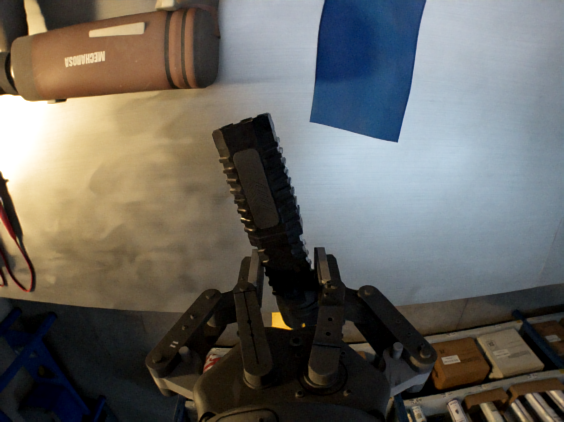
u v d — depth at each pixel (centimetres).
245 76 29.2
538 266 39.8
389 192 34.5
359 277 39.7
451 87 29.2
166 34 21.7
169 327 163.5
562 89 28.4
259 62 28.6
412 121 31.0
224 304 16.7
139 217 35.9
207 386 11.7
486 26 26.0
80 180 33.8
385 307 15.1
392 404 125.0
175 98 30.0
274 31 27.3
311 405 8.4
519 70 27.8
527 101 29.2
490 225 36.5
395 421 126.2
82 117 30.5
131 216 35.9
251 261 19.6
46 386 165.6
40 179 33.6
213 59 24.3
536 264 39.6
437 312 160.0
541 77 27.9
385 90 29.3
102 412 197.7
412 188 34.3
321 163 33.1
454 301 156.8
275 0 25.9
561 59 26.9
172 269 39.2
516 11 25.1
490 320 165.7
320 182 34.1
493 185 34.0
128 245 37.7
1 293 42.6
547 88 28.4
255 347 12.6
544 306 163.5
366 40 27.4
